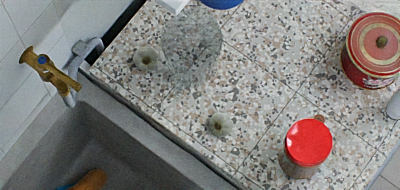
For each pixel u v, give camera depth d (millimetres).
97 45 1688
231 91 1681
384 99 1679
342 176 1631
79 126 1844
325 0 1742
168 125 1659
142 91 1680
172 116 1665
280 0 1741
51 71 1386
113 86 1682
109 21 1752
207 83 1686
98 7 1643
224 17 1729
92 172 1903
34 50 1473
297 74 1693
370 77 1618
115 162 1952
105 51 1705
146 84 1684
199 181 1662
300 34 1719
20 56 1434
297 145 1496
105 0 1652
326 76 1692
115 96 1729
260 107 1672
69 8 1515
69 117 1754
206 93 1680
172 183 1808
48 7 1407
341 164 1638
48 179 1884
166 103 1673
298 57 1704
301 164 1499
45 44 1500
